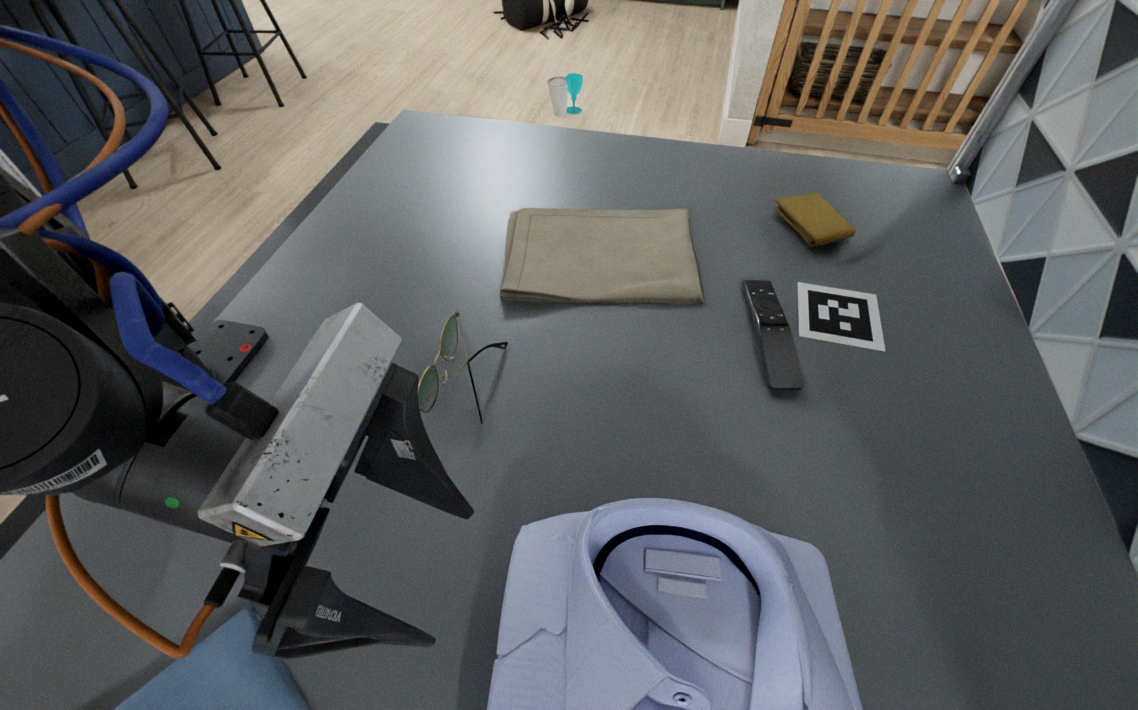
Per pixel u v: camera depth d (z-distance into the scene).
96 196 2.018
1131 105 0.529
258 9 3.291
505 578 0.440
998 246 0.701
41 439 0.157
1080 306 0.549
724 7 3.308
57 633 0.414
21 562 0.449
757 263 0.692
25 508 0.482
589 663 0.333
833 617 0.373
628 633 0.326
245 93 2.564
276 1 3.382
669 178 0.818
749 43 1.943
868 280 0.671
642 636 0.362
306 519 0.169
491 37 3.004
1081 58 0.609
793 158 0.854
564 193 0.793
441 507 0.334
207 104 2.492
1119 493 0.470
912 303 0.645
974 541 0.459
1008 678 0.394
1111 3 0.578
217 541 0.460
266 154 2.209
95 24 2.084
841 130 2.103
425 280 0.671
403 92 2.570
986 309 0.638
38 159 0.310
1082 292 0.549
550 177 0.820
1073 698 0.386
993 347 0.600
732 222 0.747
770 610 0.356
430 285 0.665
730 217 0.755
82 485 0.192
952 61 2.041
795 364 0.564
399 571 0.444
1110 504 0.477
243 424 0.170
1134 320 0.485
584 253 0.699
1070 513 0.475
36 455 0.155
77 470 0.175
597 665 0.330
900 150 2.168
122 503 0.221
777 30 1.891
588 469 0.503
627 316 0.631
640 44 2.940
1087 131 0.581
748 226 0.741
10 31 0.325
